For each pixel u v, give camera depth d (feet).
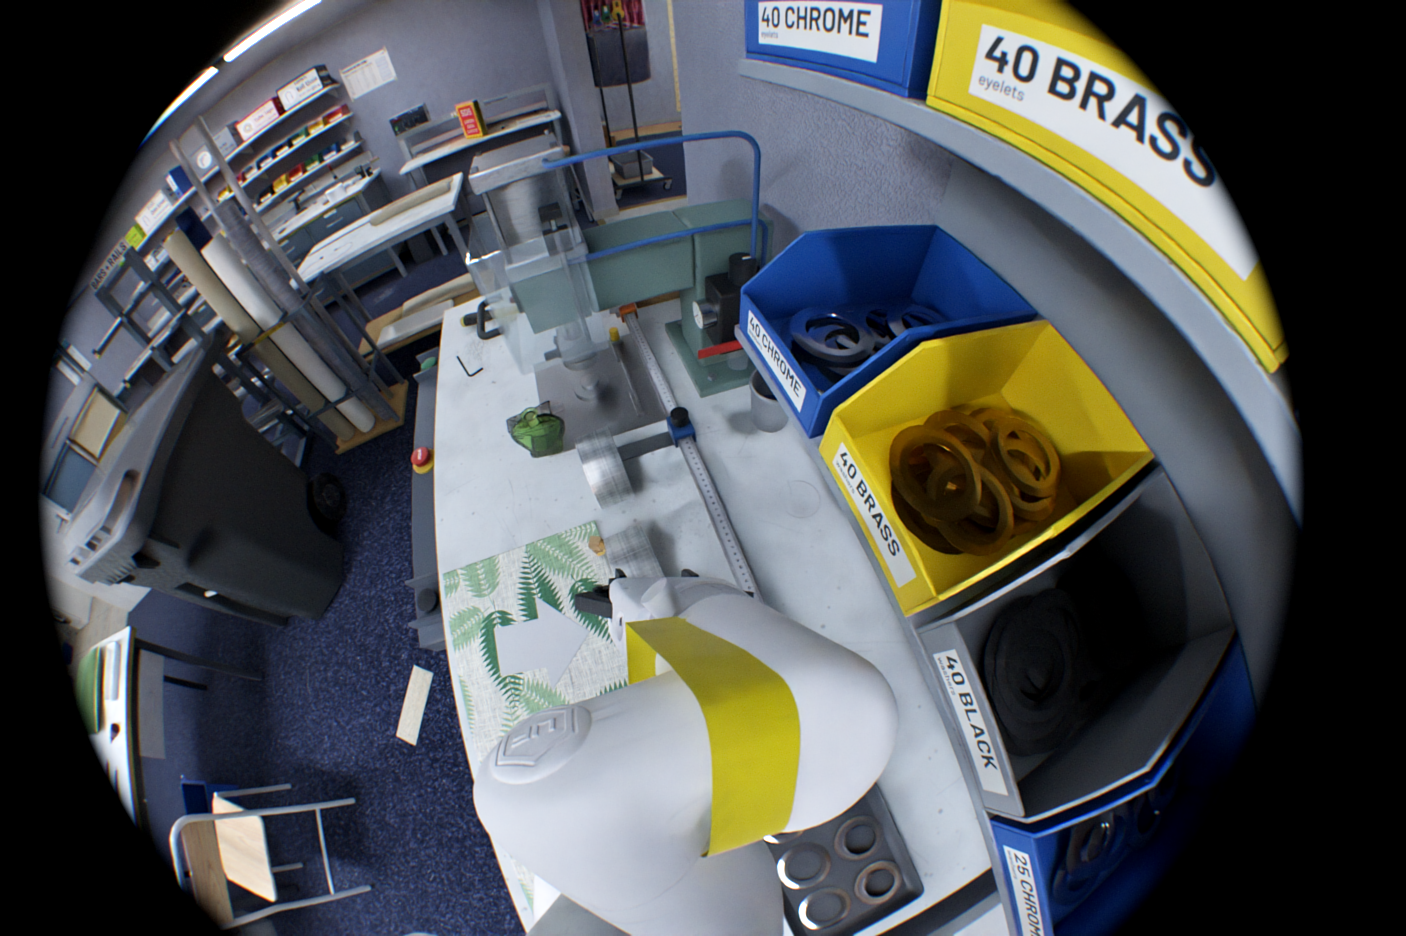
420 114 6.298
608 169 8.014
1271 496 0.210
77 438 3.371
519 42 6.092
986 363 0.738
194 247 2.511
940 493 0.698
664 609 0.680
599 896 0.291
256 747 3.594
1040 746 0.454
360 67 4.861
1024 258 0.671
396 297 8.568
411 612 4.648
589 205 9.154
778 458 2.037
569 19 4.578
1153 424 0.480
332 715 3.954
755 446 2.081
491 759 0.374
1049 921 0.242
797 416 0.897
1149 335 0.430
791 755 0.338
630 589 0.926
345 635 4.514
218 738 3.561
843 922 0.976
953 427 0.802
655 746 0.353
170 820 2.404
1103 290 0.502
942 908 0.998
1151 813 0.320
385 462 5.891
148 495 1.807
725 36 1.281
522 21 5.581
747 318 0.978
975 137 0.228
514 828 0.295
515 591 1.810
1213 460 0.343
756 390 2.058
